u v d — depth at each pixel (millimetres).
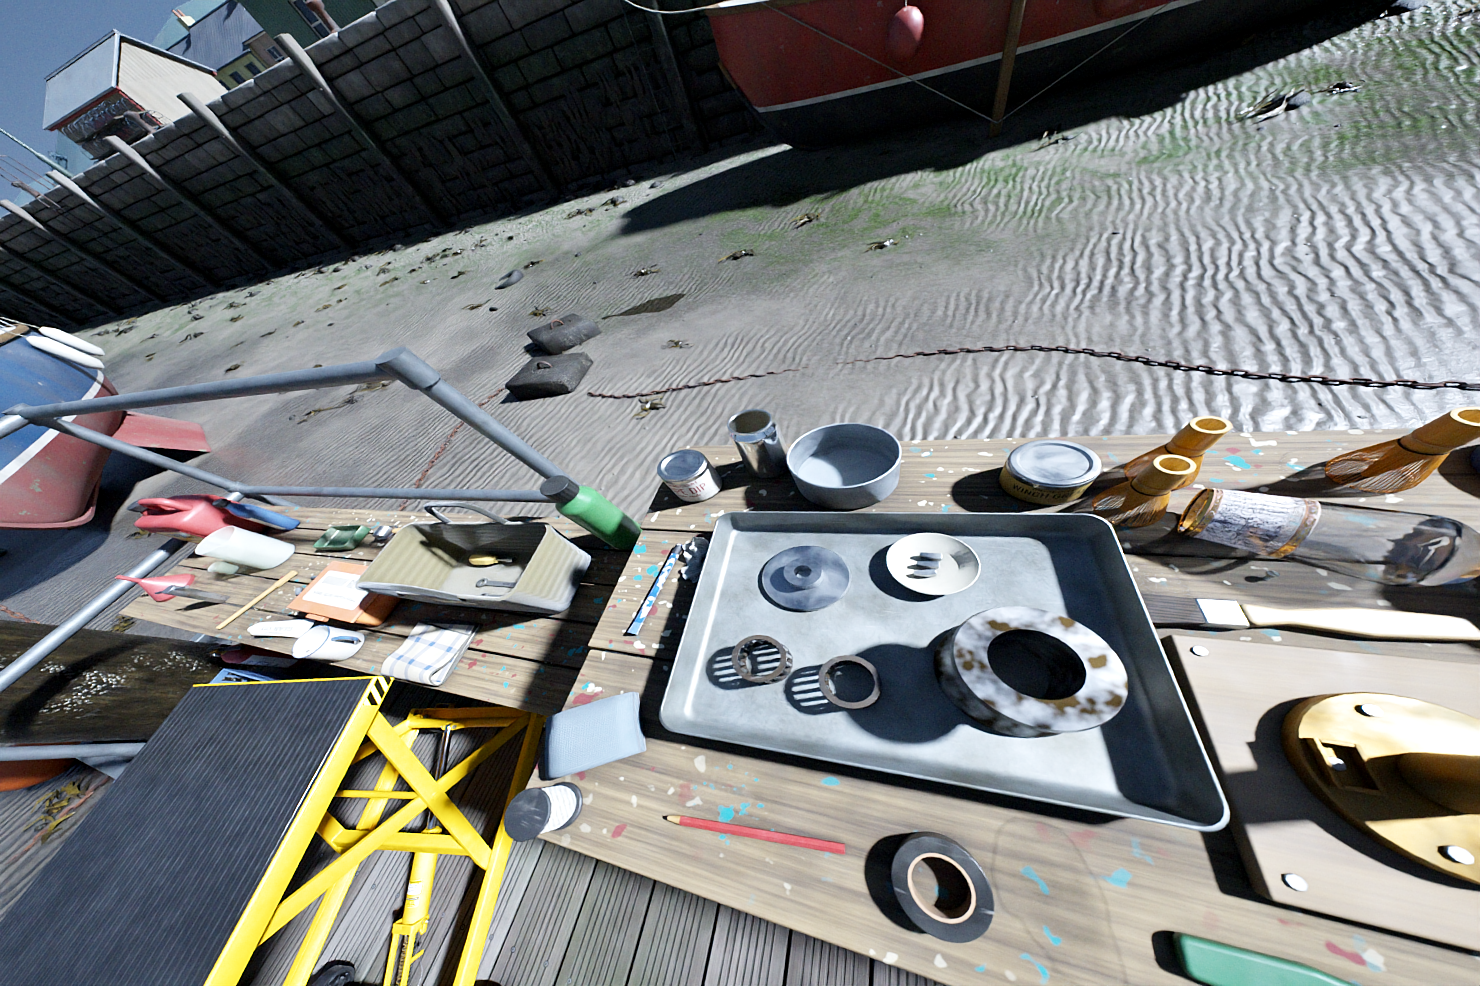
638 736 416
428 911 994
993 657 392
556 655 809
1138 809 291
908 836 326
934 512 466
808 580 464
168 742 766
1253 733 308
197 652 1632
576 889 952
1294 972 243
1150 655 342
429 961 933
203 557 1369
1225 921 267
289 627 1027
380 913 1015
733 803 371
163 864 619
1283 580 379
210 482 1478
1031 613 331
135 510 1248
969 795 336
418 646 885
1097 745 334
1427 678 304
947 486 533
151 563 1361
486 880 889
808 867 332
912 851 310
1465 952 240
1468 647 321
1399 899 247
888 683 400
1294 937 257
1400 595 352
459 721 1102
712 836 359
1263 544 368
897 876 304
